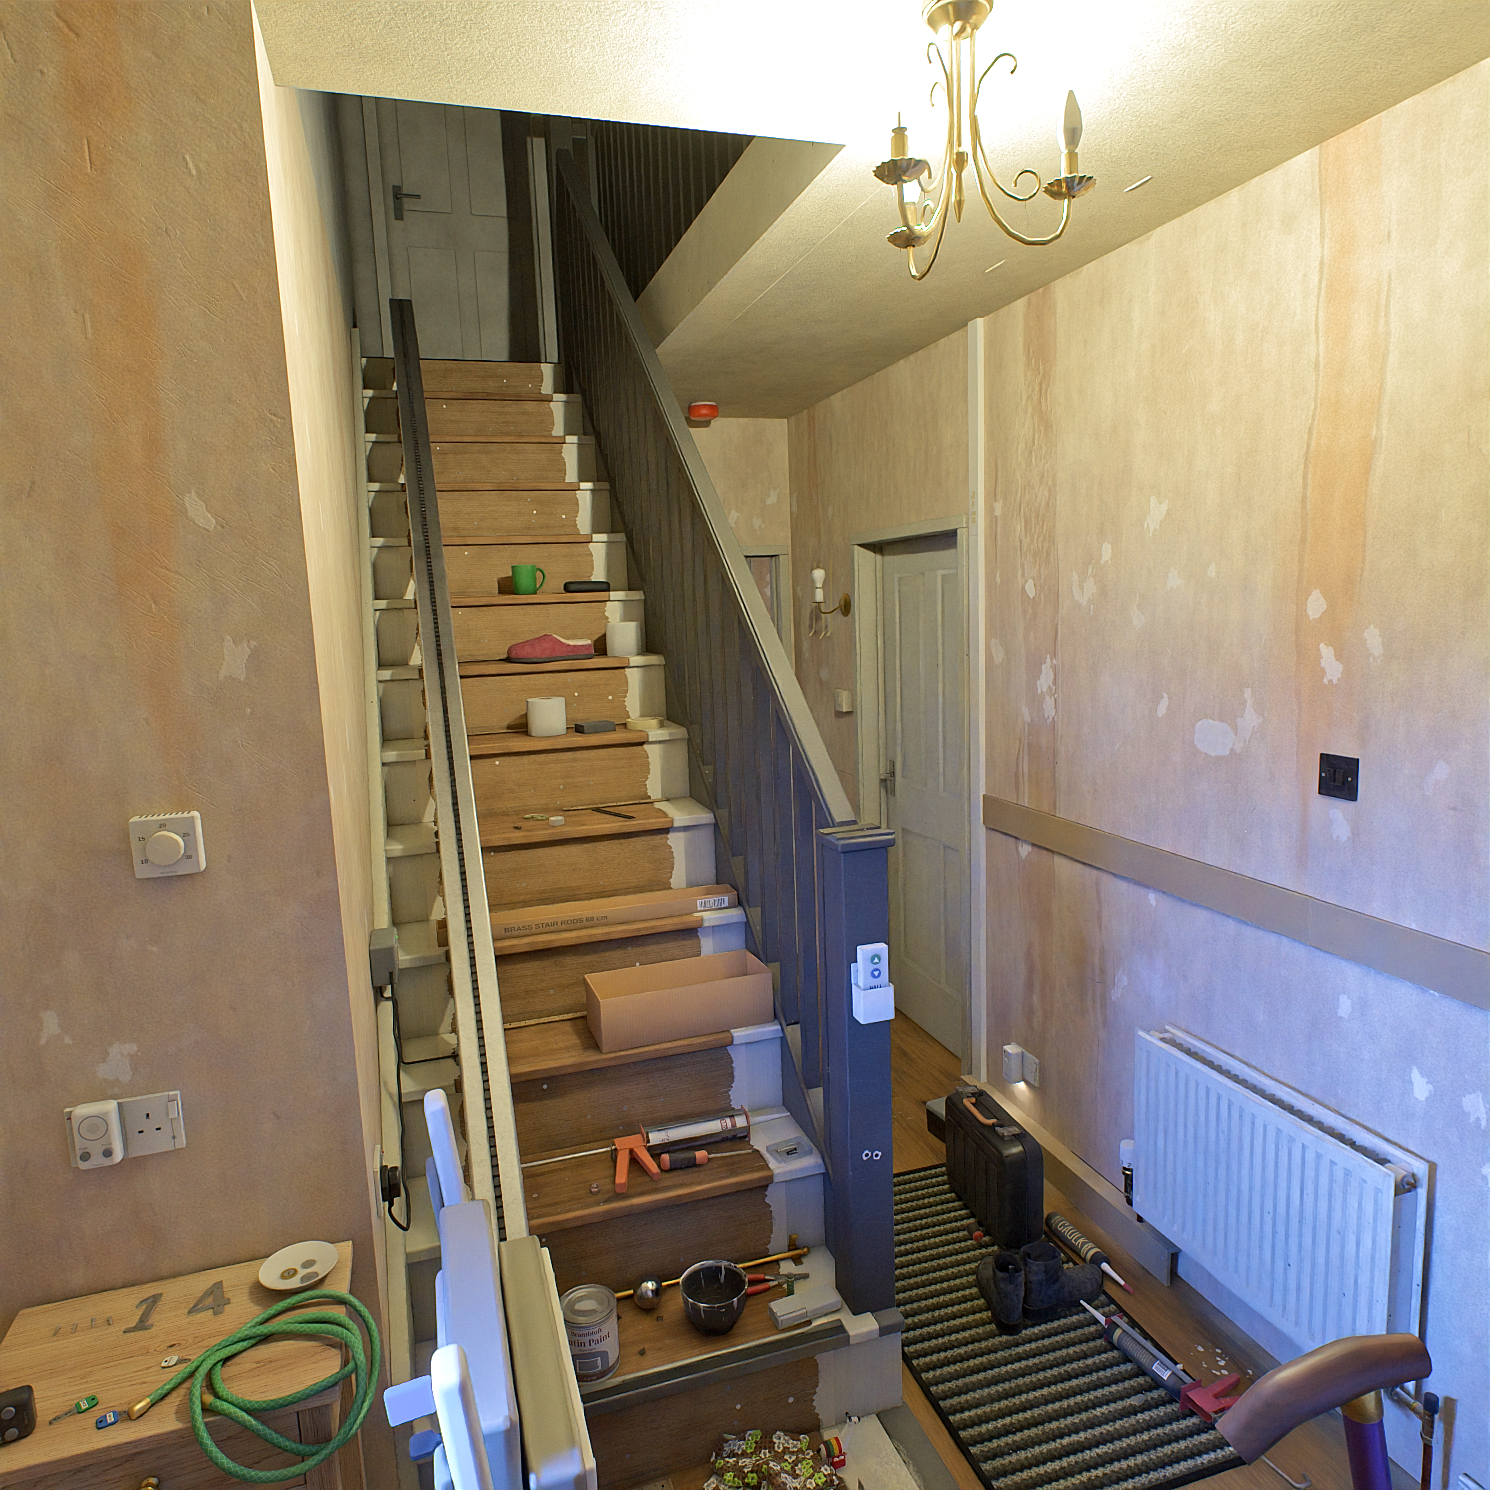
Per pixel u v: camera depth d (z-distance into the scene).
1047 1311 2.454
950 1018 3.894
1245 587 2.219
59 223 1.308
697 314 2.947
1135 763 2.609
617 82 1.620
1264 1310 2.173
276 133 1.549
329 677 1.667
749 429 4.677
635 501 3.345
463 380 4.185
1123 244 2.488
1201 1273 2.529
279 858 1.486
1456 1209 1.867
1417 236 1.788
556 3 1.402
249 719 1.450
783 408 4.461
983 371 3.127
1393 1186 1.854
